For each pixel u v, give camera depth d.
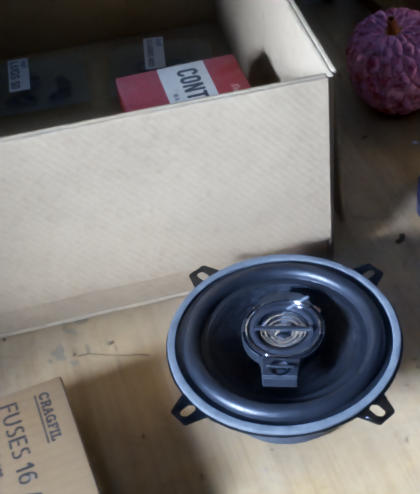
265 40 0.665
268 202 0.563
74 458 0.473
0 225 0.523
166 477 0.509
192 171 0.534
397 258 0.623
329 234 0.593
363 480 0.501
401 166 0.695
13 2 0.796
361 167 0.696
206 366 0.498
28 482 0.464
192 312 0.524
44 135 0.494
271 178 0.552
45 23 0.817
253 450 0.518
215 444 0.523
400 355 0.499
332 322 0.528
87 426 0.537
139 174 0.526
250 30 0.711
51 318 0.590
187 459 0.517
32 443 0.482
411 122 0.734
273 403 0.475
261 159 0.541
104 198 0.530
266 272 0.544
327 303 0.534
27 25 0.814
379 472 0.504
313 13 0.867
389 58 0.681
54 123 0.753
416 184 0.678
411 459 0.509
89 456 0.522
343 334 0.519
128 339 0.584
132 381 0.559
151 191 0.535
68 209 0.528
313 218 0.581
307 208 0.574
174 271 0.579
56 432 0.486
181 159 0.527
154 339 0.583
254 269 0.545
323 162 0.555
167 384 0.556
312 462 0.511
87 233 0.542
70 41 0.835
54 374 0.566
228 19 0.797
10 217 0.521
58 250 0.545
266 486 0.501
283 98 0.519
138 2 0.827
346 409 0.474
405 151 0.708
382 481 0.500
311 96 0.523
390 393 0.542
